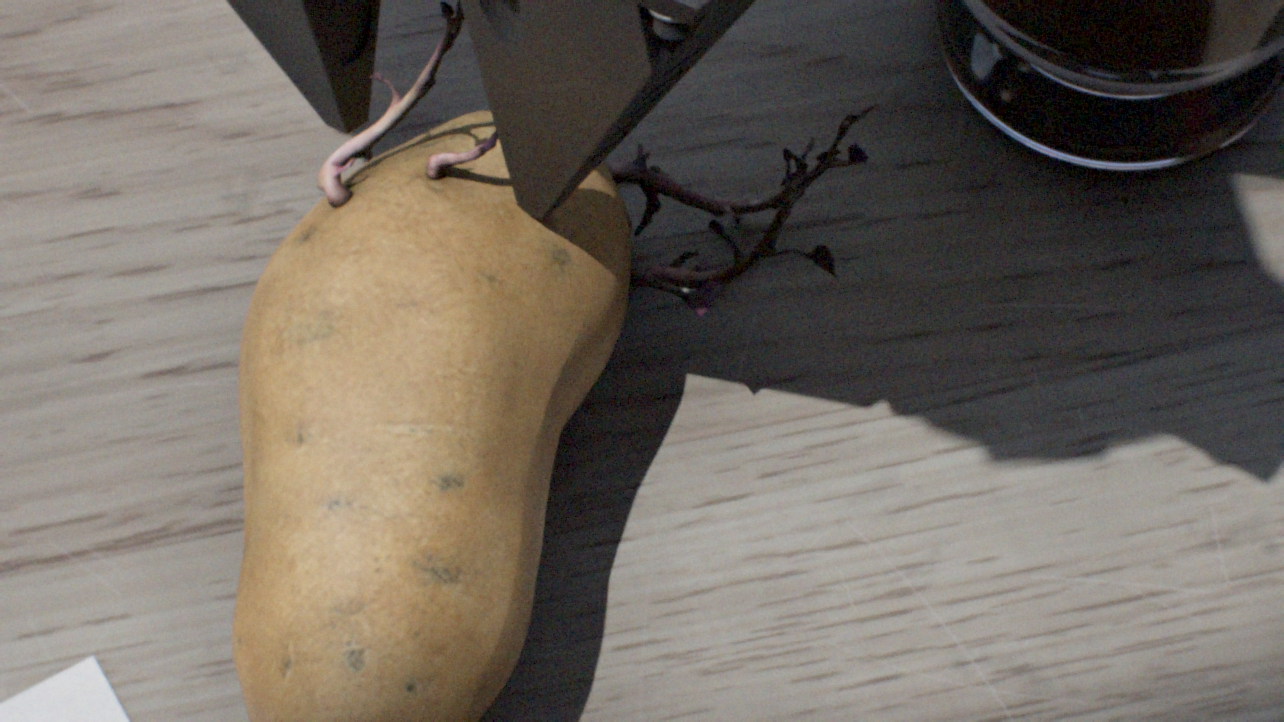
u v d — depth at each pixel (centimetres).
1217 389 48.1
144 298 48.8
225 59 51.3
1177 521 46.9
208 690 45.4
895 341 48.5
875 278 49.1
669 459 47.4
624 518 46.9
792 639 45.9
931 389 48.1
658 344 48.5
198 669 45.5
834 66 51.3
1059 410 47.9
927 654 45.8
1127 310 48.9
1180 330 48.7
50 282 49.0
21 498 47.0
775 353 48.4
